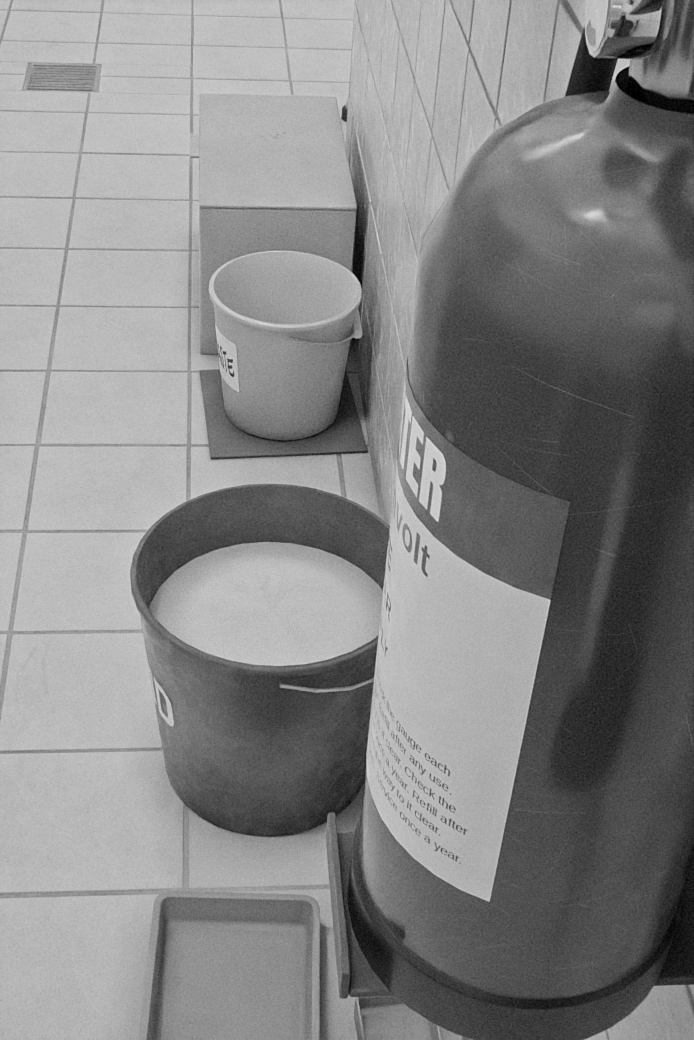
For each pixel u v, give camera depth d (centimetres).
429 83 150.4
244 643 139.1
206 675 131.6
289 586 146.3
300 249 208.2
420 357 46.5
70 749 155.6
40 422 202.4
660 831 54.3
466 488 45.9
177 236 247.1
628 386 40.9
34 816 148.1
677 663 47.9
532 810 52.5
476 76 124.8
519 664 48.4
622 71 43.6
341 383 201.7
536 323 41.5
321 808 146.9
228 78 302.6
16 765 153.3
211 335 216.2
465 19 129.8
